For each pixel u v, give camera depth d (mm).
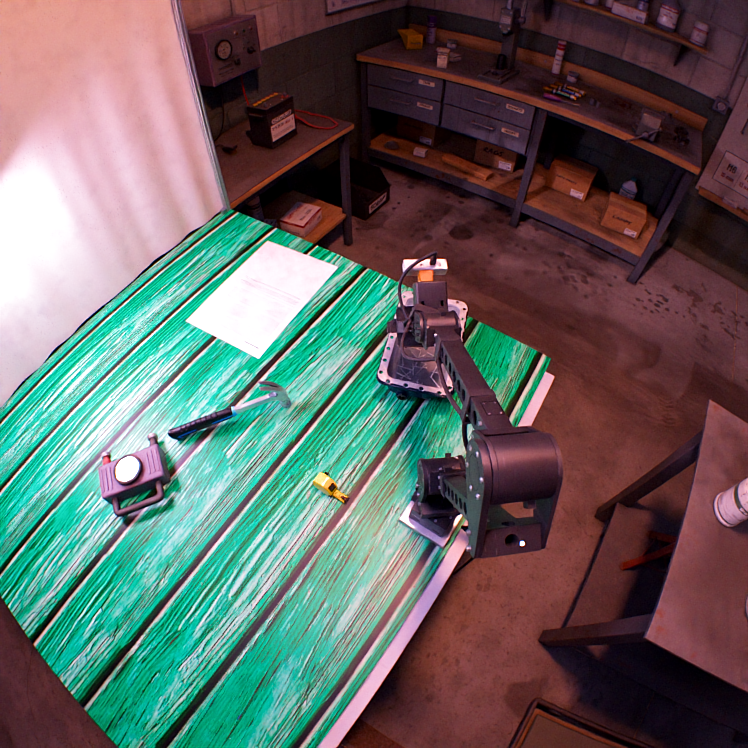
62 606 807
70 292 1176
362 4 2167
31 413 1084
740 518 805
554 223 2558
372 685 752
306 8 1897
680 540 850
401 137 3076
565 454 1875
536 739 1181
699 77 1792
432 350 1182
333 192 2754
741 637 708
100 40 824
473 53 2448
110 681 728
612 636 960
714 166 2098
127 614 811
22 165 846
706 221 2400
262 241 1449
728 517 833
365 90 2606
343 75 2459
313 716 716
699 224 2451
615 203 2383
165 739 673
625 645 1241
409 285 2449
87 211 1087
